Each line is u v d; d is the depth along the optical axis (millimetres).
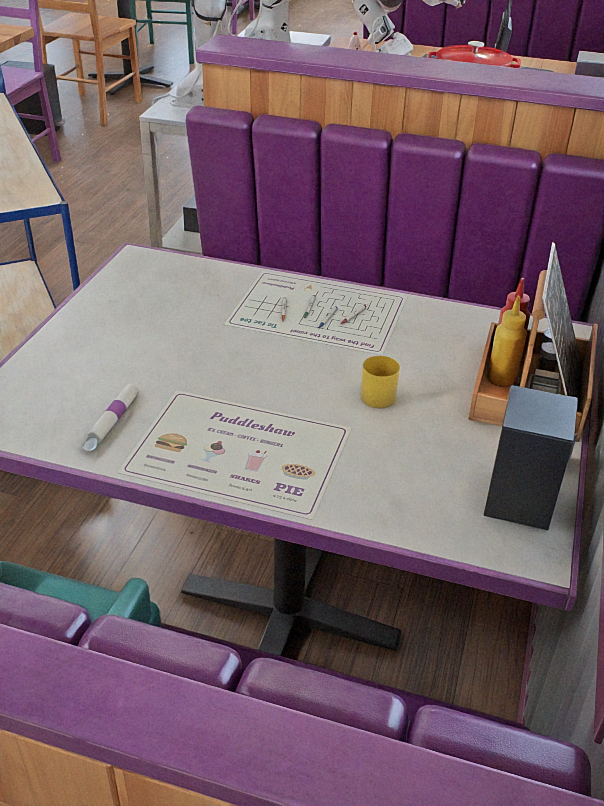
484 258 2349
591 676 1141
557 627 1583
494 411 1597
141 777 753
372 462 1524
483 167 2162
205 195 2486
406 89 2278
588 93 2136
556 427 1309
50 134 4323
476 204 2241
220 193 2465
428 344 1824
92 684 784
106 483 1473
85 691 778
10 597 1014
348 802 703
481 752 871
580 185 2118
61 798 827
